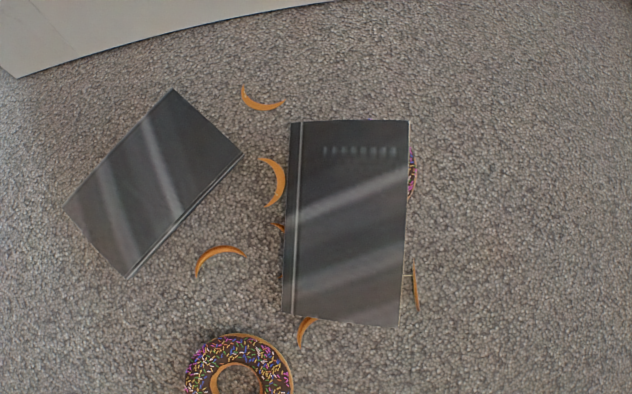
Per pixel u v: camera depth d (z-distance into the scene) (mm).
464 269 394
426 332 380
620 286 379
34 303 400
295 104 448
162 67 470
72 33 419
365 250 336
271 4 456
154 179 389
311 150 357
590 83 445
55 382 377
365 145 339
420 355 374
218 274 403
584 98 439
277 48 469
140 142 395
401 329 382
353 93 449
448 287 390
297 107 447
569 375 359
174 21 449
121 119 454
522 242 398
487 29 468
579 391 353
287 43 470
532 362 365
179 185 391
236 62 466
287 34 474
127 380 377
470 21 472
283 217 416
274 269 402
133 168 390
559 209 405
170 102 403
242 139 440
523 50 459
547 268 390
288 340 384
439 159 425
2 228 425
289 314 390
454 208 411
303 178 359
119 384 376
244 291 398
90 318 395
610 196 406
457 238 403
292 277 361
